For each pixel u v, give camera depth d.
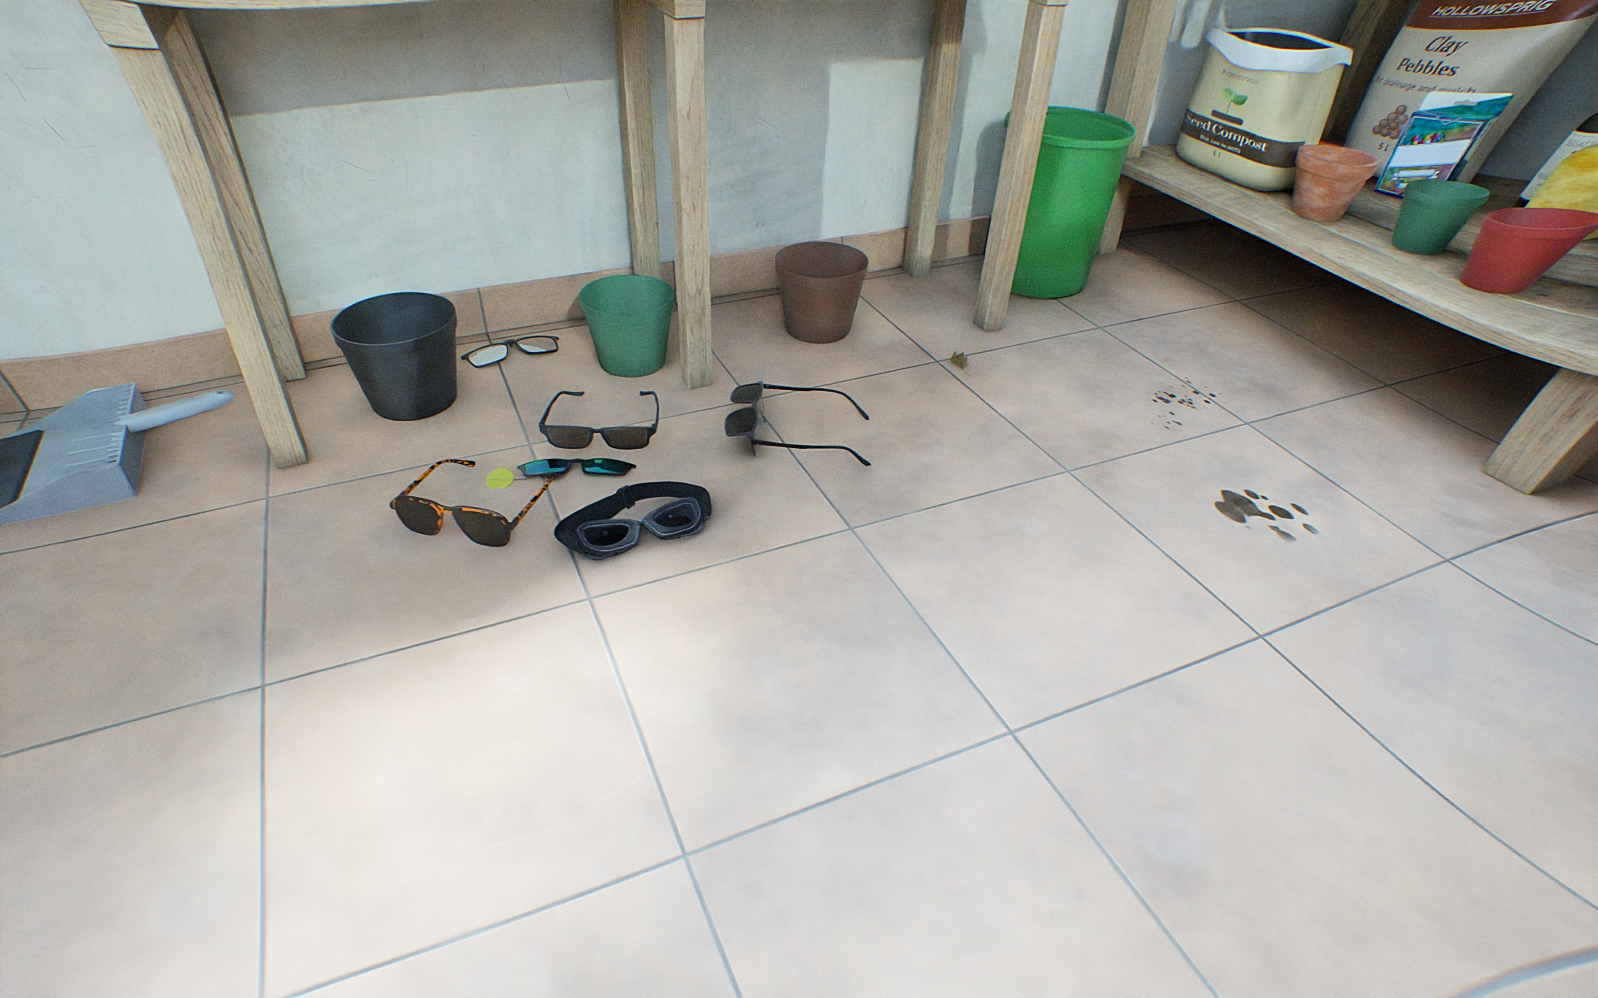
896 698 0.786
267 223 1.120
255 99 1.036
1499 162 1.519
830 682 0.798
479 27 1.091
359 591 0.878
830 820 0.689
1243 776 0.729
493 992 0.580
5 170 0.995
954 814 0.696
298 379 1.201
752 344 1.317
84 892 0.626
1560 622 0.883
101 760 0.711
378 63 1.068
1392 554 0.961
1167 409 1.193
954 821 0.691
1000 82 1.432
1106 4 1.423
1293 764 0.738
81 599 0.858
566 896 0.635
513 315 1.321
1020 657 0.829
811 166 1.385
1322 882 0.652
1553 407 1.016
